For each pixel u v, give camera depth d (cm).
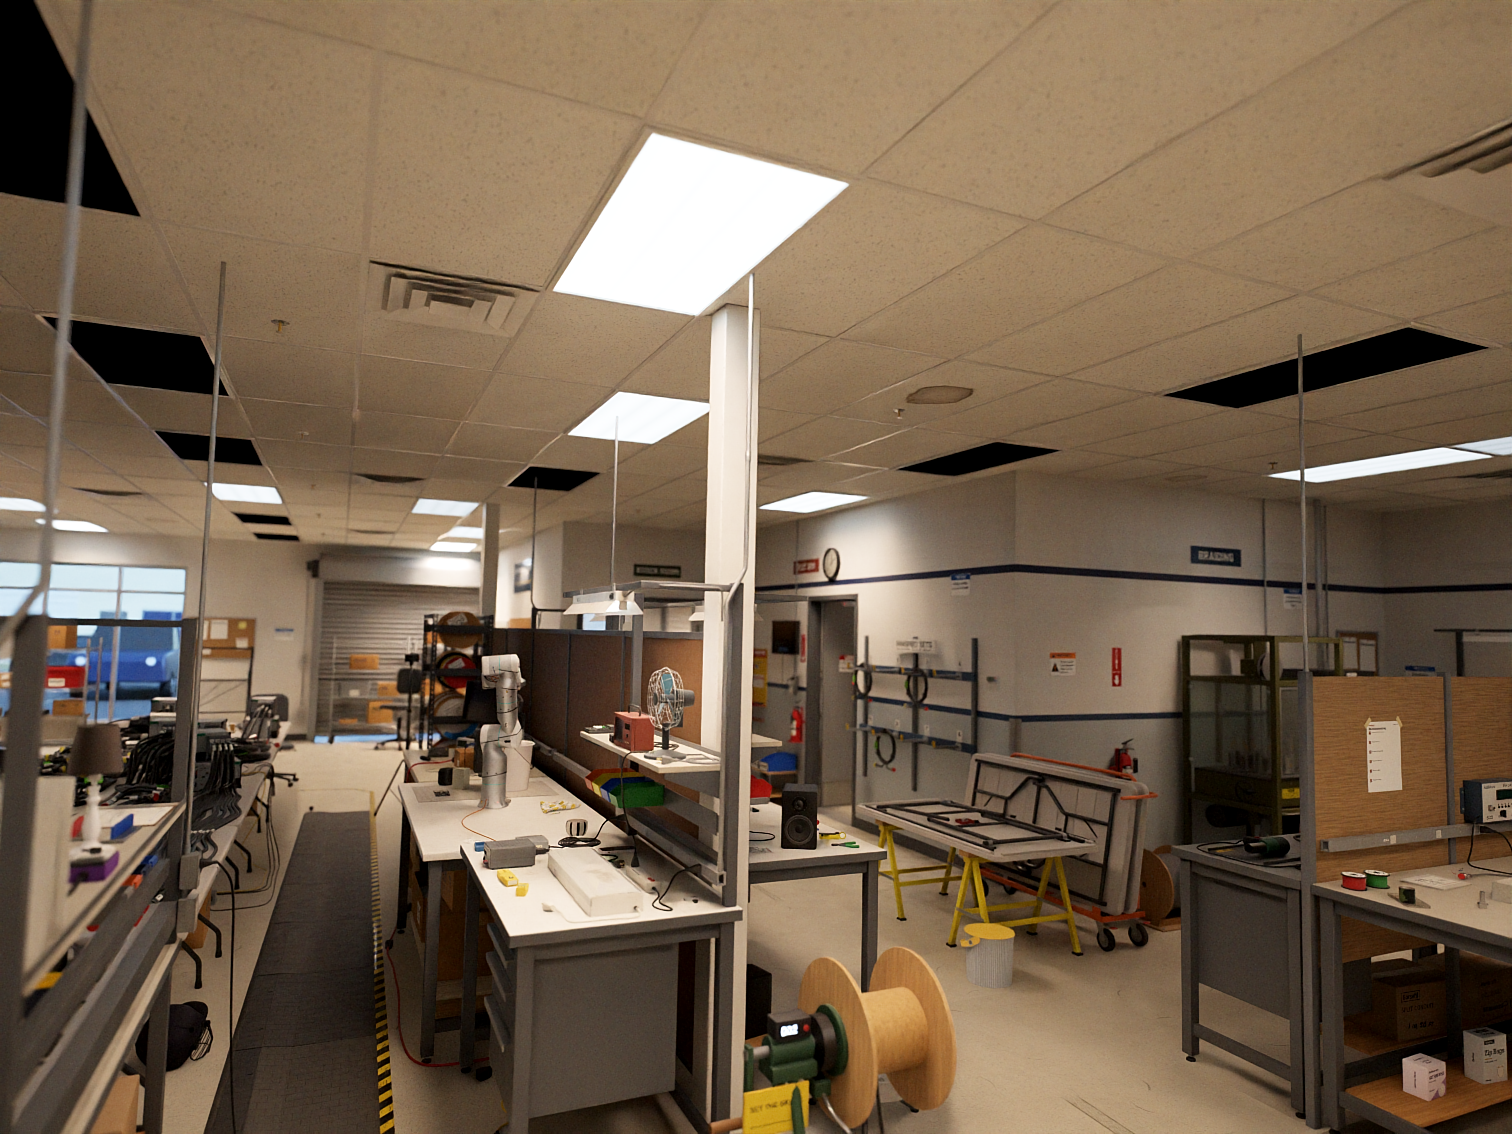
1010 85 206.5
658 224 279.2
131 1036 233.4
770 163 240.0
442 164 247.5
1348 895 333.0
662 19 186.8
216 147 241.2
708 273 316.5
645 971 291.4
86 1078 194.5
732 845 301.6
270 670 1394.4
